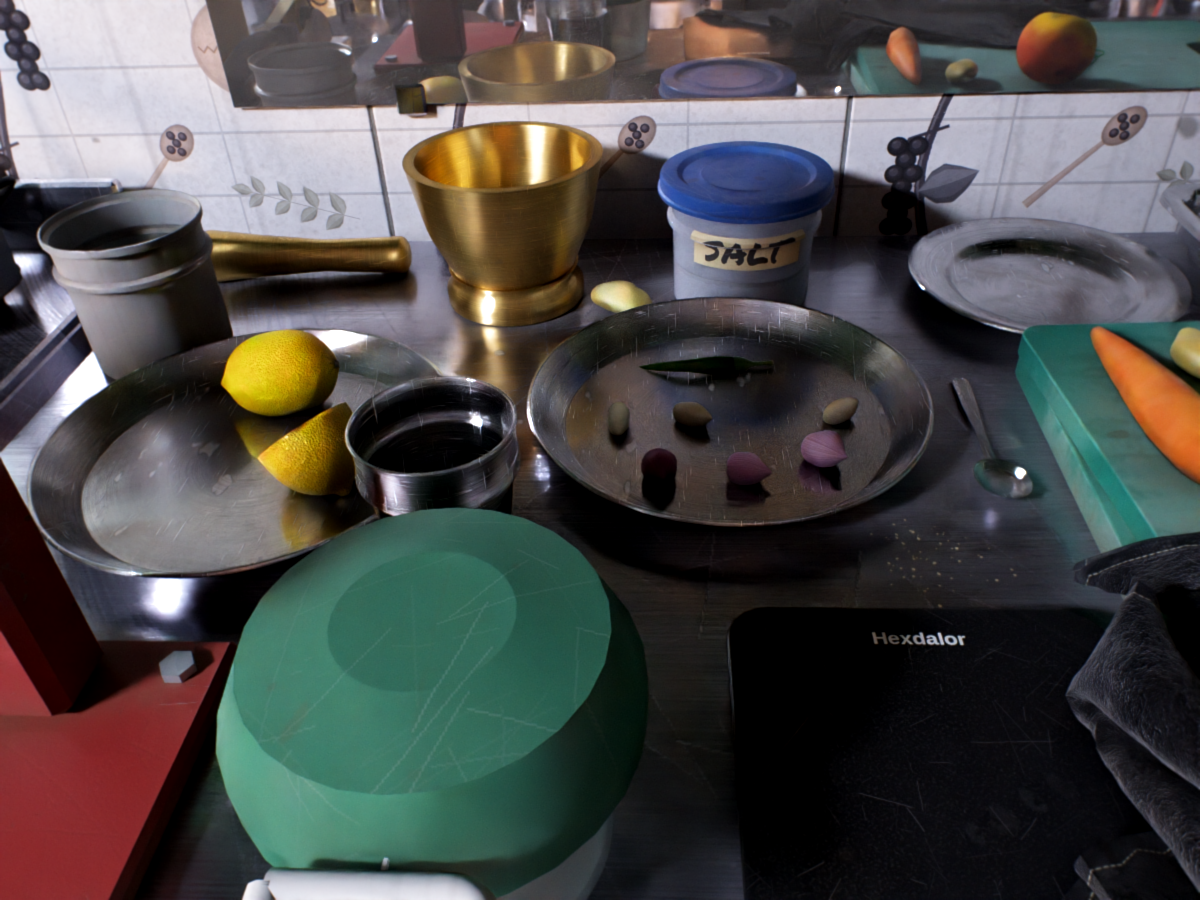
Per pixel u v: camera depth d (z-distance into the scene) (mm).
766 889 335
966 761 374
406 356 628
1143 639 359
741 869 360
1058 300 692
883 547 497
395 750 269
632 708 303
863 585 476
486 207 621
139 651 439
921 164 781
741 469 527
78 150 807
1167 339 584
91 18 742
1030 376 592
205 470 565
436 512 353
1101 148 767
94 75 769
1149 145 763
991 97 747
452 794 262
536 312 690
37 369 693
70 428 575
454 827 264
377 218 832
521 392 625
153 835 369
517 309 686
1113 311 677
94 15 741
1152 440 492
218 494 546
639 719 305
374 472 398
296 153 800
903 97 750
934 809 358
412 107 763
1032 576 477
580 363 630
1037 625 428
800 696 401
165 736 401
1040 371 570
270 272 756
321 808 265
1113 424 517
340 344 650
